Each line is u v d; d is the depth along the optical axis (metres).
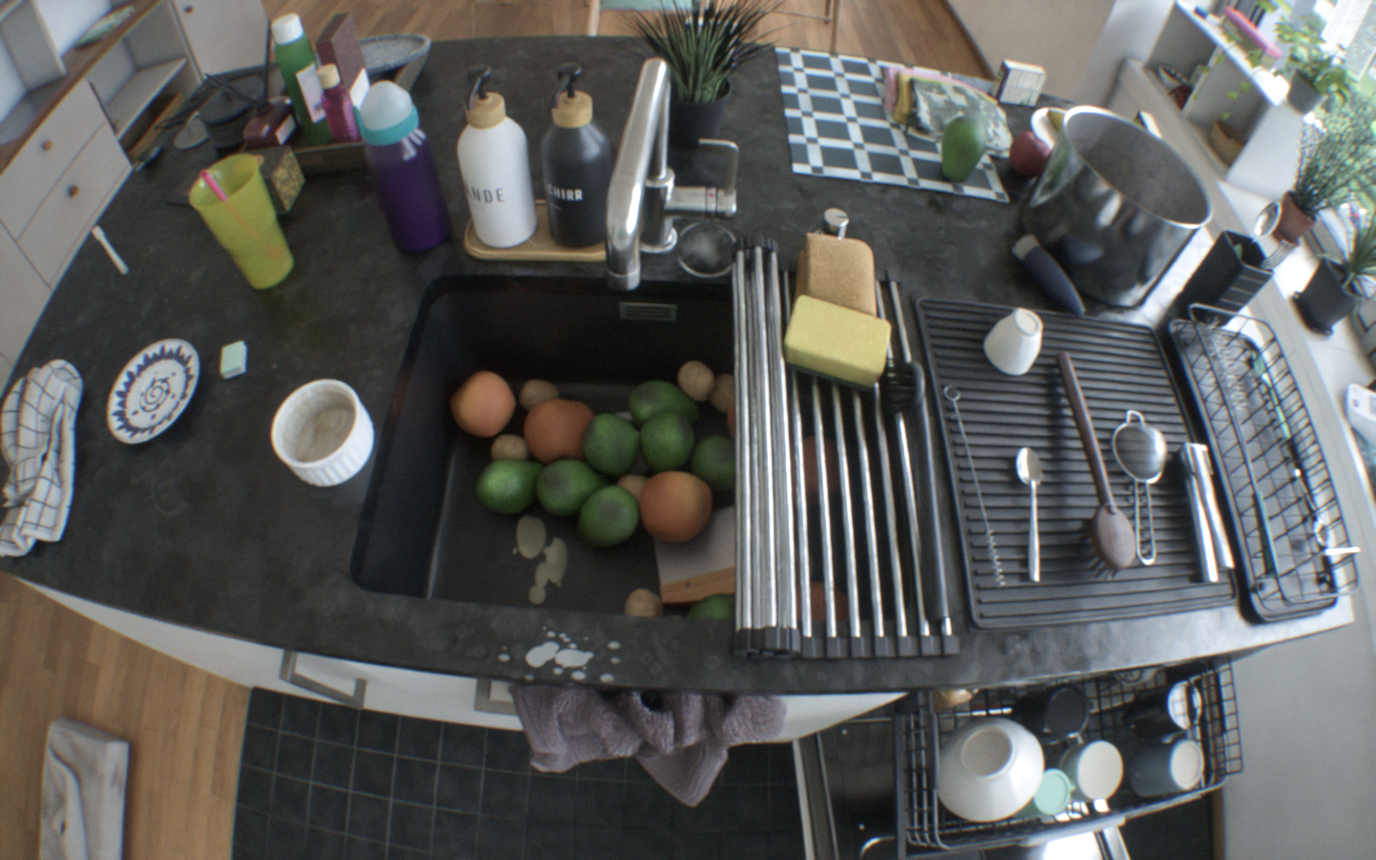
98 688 1.191
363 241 0.743
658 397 0.809
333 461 0.550
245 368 0.643
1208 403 0.689
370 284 0.708
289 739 1.221
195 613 0.504
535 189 0.796
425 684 0.709
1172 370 0.715
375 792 1.189
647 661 0.523
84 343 0.651
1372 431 0.927
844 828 0.951
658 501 0.718
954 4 3.059
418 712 1.090
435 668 0.507
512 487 0.746
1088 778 0.731
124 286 0.702
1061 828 0.632
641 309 0.770
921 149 0.887
